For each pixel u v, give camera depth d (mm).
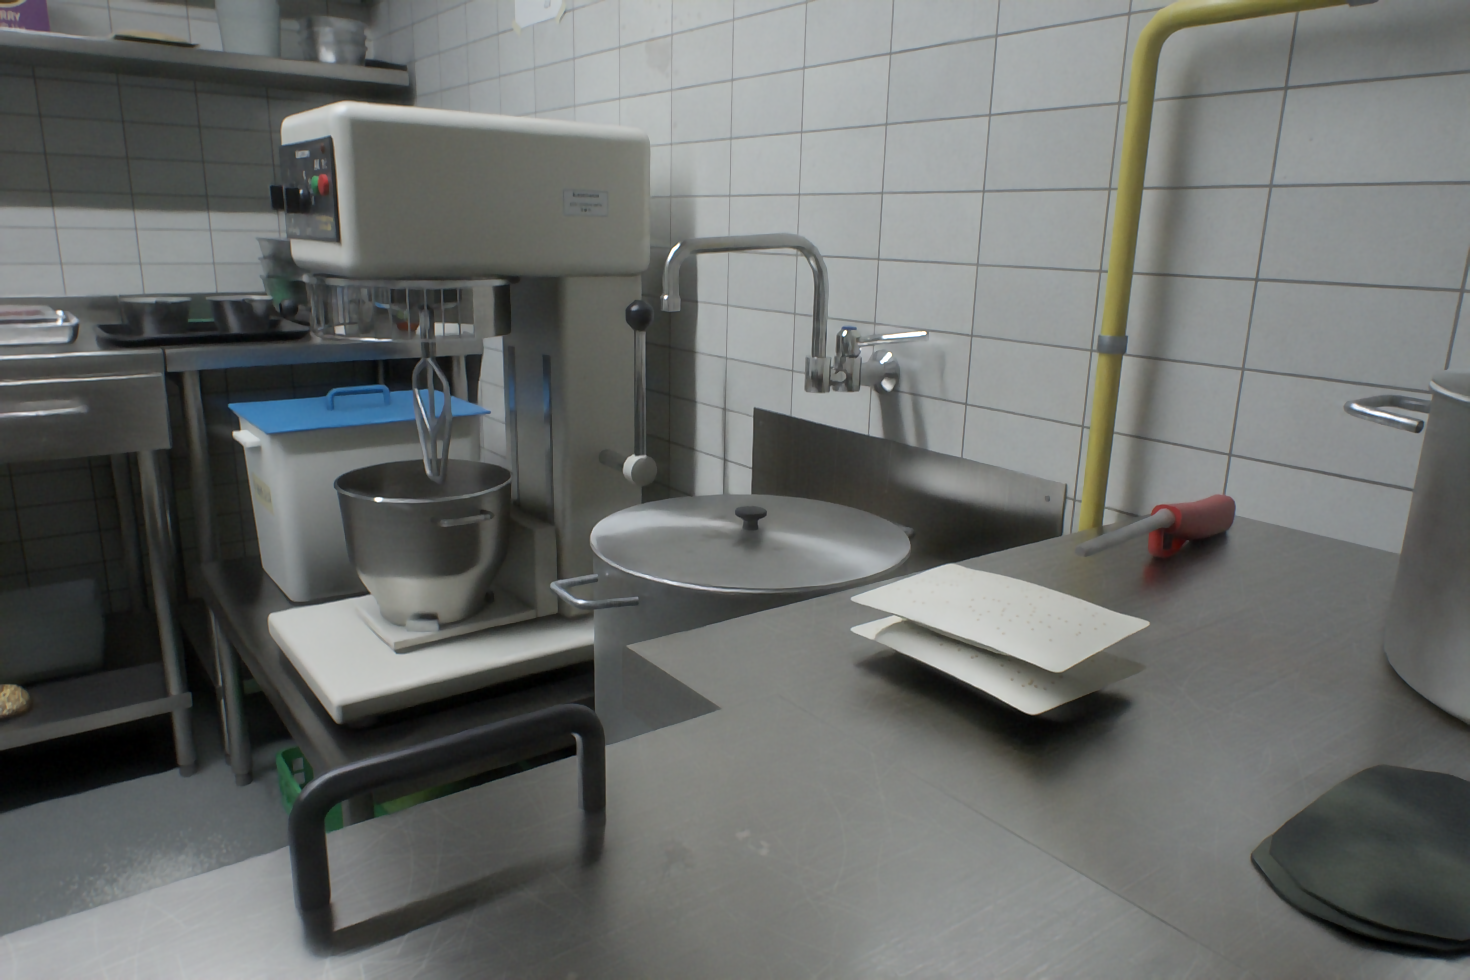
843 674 552
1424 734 500
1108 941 282
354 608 1572
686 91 1463
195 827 1866
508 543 1513
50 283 2194
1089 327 987
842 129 1221
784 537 1044
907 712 510
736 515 1059
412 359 2386
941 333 1139
